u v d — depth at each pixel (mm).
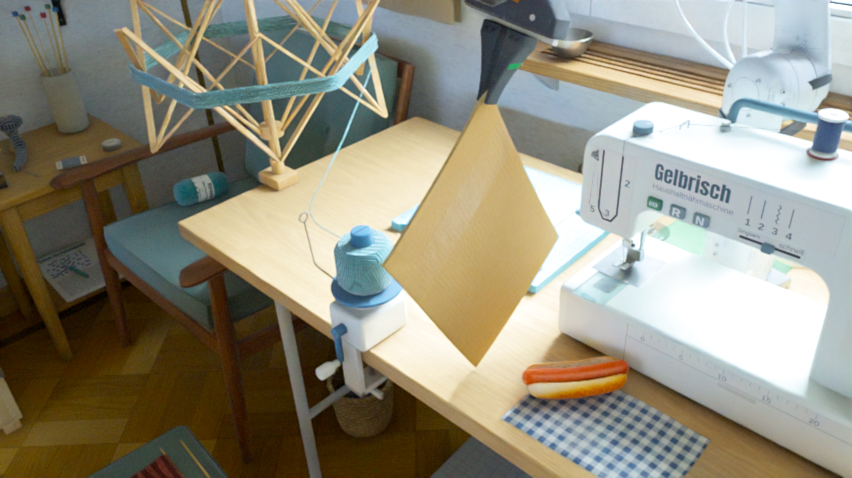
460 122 1882
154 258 1761
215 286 1510
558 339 980
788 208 714
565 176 1364
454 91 1849
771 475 780
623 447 820
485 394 900
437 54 1836
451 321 837
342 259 920
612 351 922
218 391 1977
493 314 912
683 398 879
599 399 884
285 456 1777
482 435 865
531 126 1716
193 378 2025
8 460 1807
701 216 783
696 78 1321
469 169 760
